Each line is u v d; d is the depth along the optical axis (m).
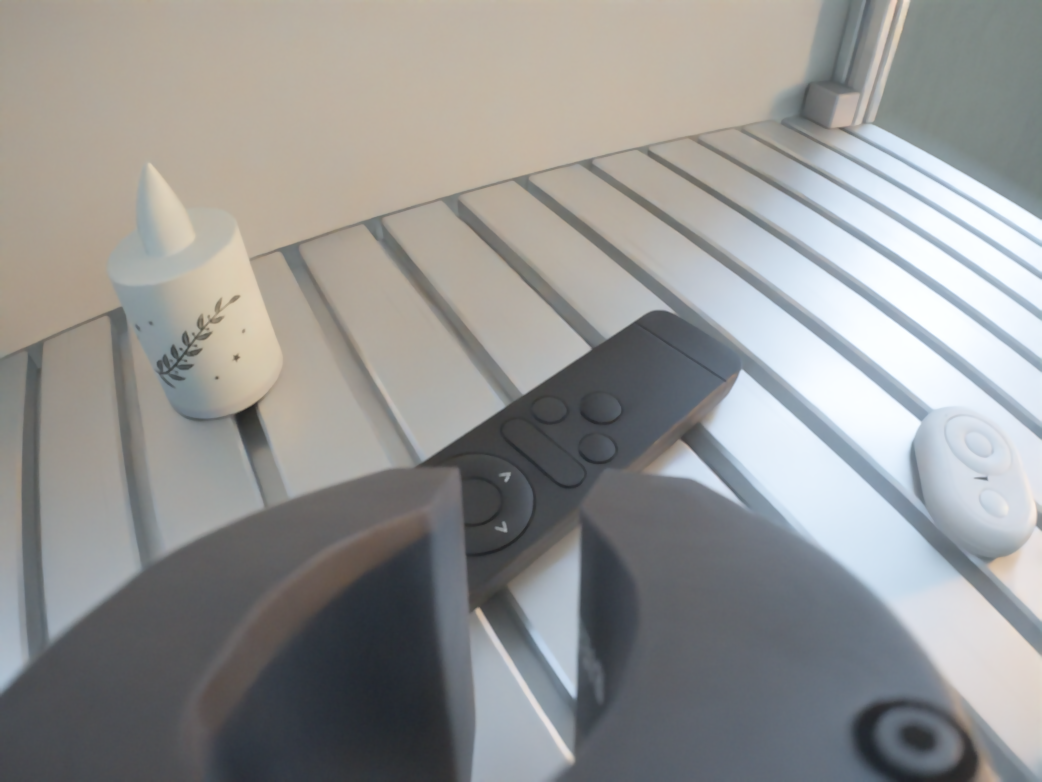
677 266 0.266
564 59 0.287
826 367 0.223
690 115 0.356
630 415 0.183
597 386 0.191
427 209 0.298
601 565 0.066
